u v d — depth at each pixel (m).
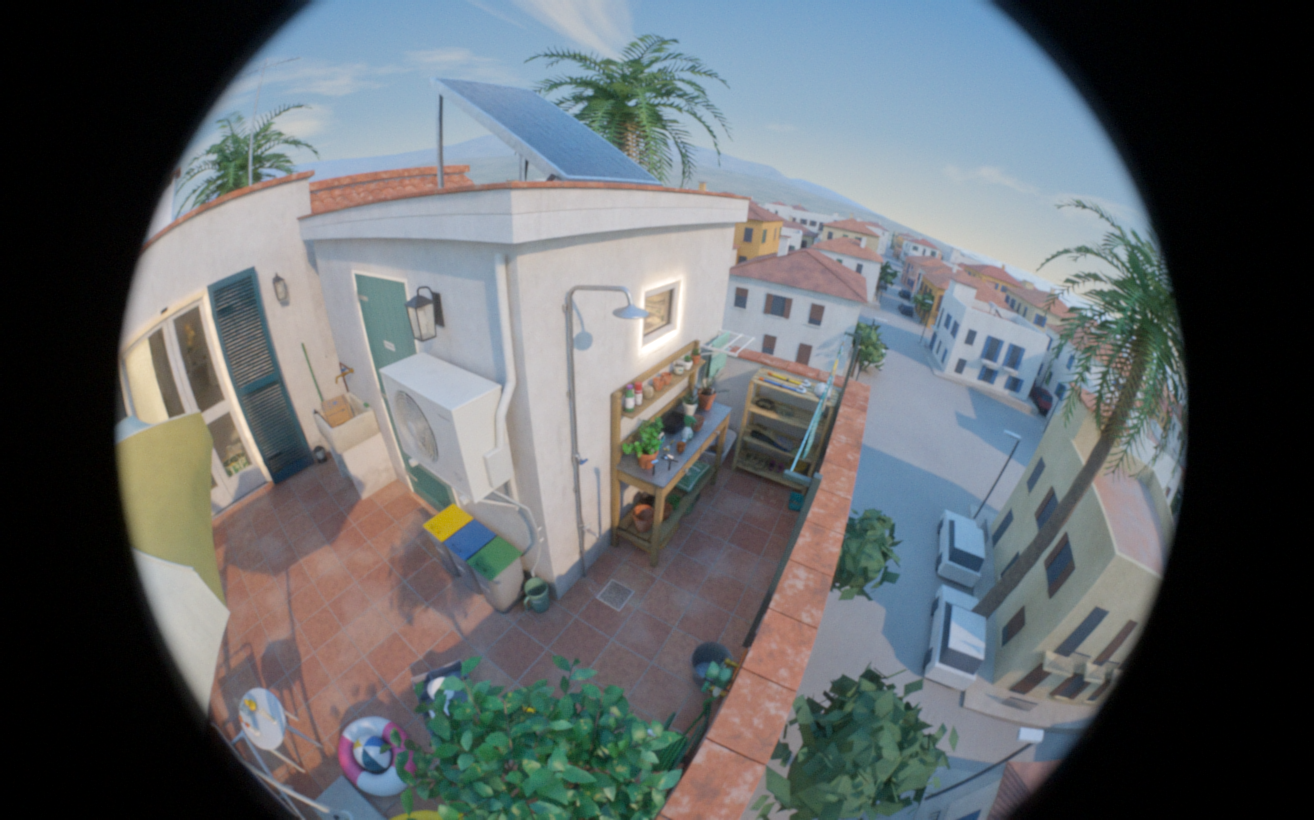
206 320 2.160
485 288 1.600
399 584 2.512
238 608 1.886
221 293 2.142
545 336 1.721
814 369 3.583
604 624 2.464
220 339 2.255
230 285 2.203
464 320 1.777
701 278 2.978
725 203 2.686
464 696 1.913
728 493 3.660
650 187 1.817
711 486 3.735
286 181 2.335
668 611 2.580
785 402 3.719
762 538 3.194
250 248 2.306
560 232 1.449
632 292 2.214
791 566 1.666
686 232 2.532
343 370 2.935
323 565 2.496
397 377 1.751
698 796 0.873
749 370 3.778
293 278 2.825
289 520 2.793
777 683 1.211
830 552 1.736
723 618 2.545
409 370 1.820
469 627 2.325
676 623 2.502
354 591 2.375
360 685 1.795
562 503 2.273
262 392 2.849
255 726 0.963
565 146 2.326
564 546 2.445
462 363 1.939
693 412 3.188
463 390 1.673
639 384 2.451
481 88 2.397
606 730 0.811
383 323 2.298
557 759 0.550
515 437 1.954
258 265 2.446
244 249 2.252
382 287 2.123
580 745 0.763
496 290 1.568
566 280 1.716
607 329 2.121
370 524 2.950
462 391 1.665
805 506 1.304
